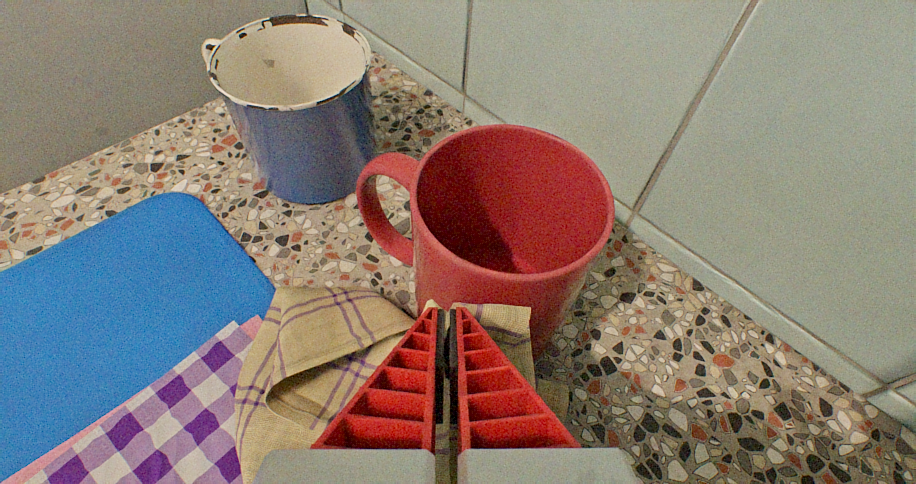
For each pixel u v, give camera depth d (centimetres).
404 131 34.3
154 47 37.4
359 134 27.6
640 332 25.9
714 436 22.9
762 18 18.4
